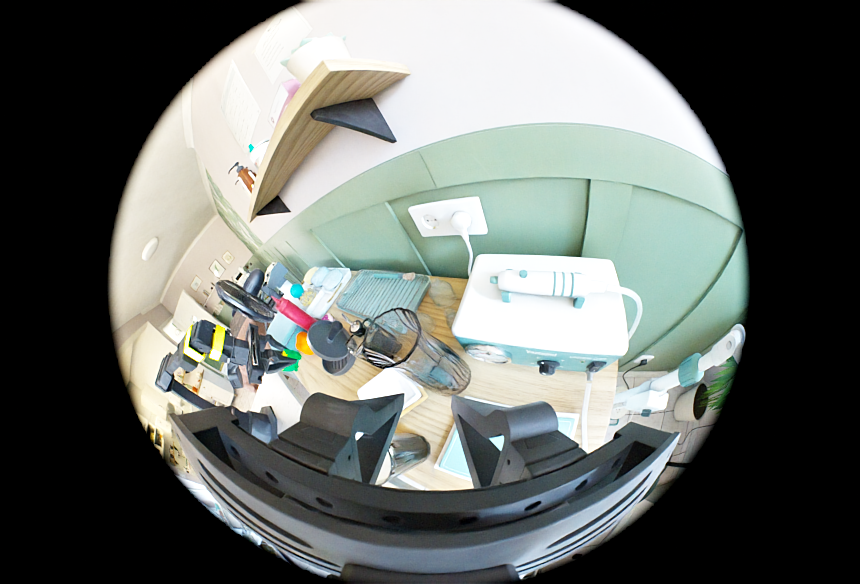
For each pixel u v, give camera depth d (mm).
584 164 152
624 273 244
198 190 856
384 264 644
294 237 804
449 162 251
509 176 230
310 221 579
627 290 265
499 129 176
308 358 487
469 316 248
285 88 93
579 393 194
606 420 137
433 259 507
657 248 154
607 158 123
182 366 88
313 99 96
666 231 121
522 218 291
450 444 215
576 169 166
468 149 220
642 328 303
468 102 159
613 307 158
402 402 102
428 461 212
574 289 177
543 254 332
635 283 238
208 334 152
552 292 195
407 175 301
